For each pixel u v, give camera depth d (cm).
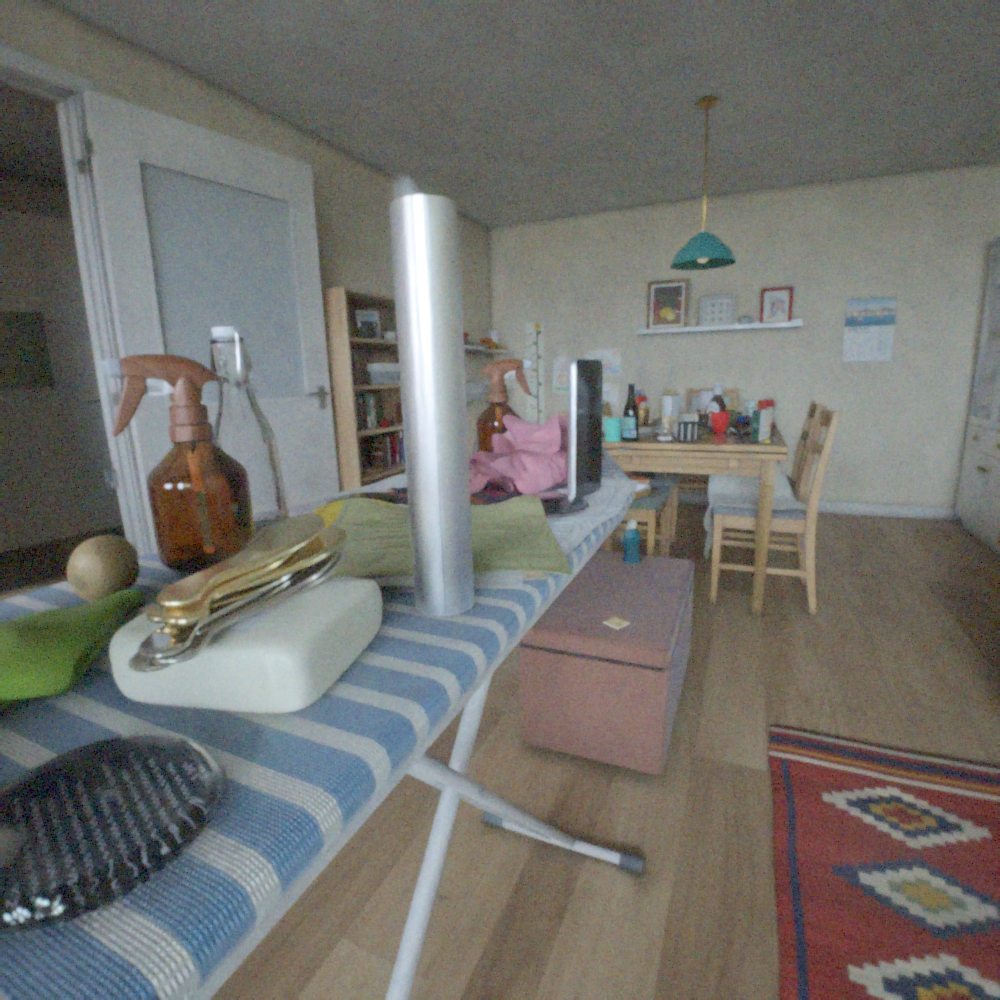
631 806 134.5
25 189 298.4
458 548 34.8
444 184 353.4
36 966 13.9
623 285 427.8
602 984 93.6
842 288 369.0
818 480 224.5
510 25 190.8
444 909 109.0
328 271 292.0
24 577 303.0
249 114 238.1
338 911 108.9
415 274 30.8
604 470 87.5
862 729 159.0
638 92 240.8
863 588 262.1
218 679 25.0
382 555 47.0
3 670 24.5
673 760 150.2
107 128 176.9
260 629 25.9
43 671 25.6
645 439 251.1
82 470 323.6
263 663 24.5
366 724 24.5
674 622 146.8
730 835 124.3
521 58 212.1
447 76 223.7
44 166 288.7
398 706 25.9
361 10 179.4
